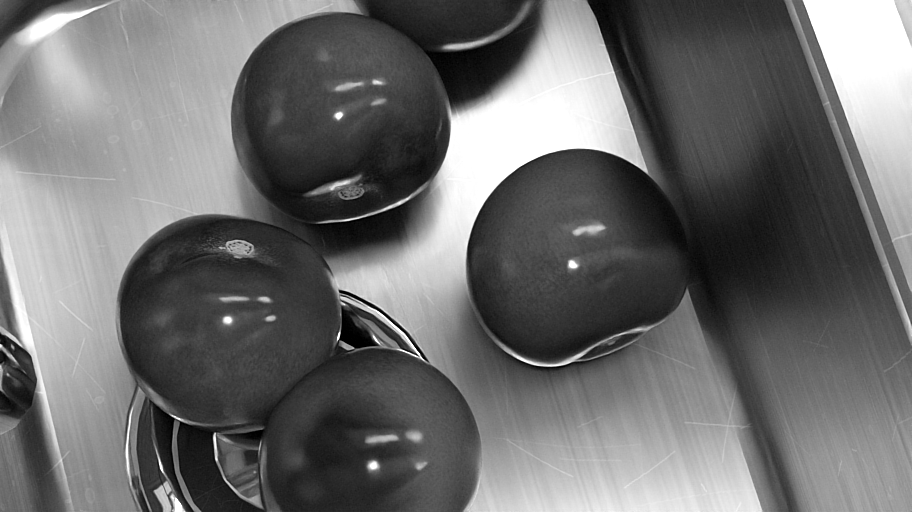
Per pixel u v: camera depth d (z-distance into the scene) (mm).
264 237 439
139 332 421
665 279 426
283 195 445
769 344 438
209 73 491
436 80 447
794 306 412
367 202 453
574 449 465
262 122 433
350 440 407
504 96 489
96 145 485
